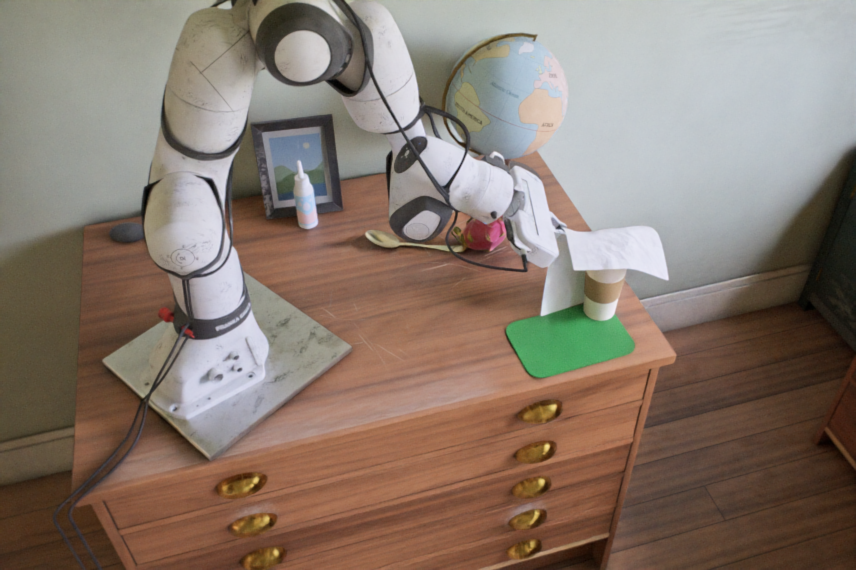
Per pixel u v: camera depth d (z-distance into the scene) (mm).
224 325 1316
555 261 1441
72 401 2085
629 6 1783
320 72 1013
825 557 2012
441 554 1717
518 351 1451
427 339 1477
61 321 1910
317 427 1336
